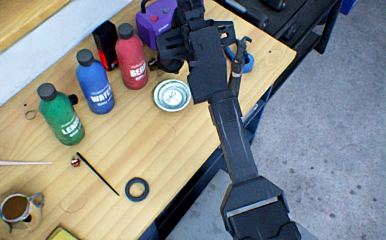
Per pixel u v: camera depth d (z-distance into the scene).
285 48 1.133
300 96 2.119
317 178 1.897
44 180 0.921
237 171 0.610
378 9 2.445
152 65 1.016
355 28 2.364
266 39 1.147
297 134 2.008
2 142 0.965
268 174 1.899
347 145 1.987
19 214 0.792
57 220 0.878
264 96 1.350
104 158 0.953
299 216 1.805
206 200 1.056
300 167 1.921
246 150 0.617
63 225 0.873
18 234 0.853
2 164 0.934
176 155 0.962
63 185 0.917
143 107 1.024
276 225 0.593
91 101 0.951
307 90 2.139
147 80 1.057
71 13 1.033
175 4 1.061
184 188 1.212
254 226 0.592
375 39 2.328
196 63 0.615
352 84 2.167
